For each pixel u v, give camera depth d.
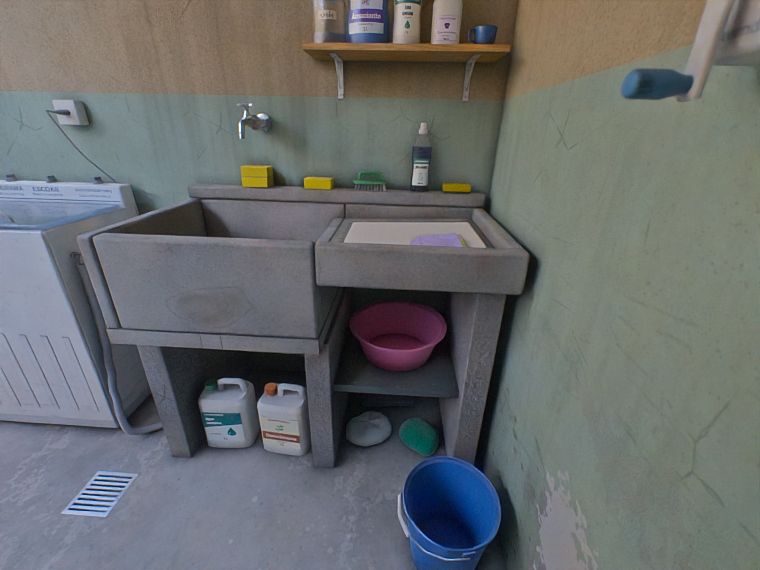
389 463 1.293
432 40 1.075
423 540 0.871
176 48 1.220
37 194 1.365
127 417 1.439
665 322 0.452
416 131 1.280
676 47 0.454
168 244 0.877
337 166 1.349
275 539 1.046
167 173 1.402
